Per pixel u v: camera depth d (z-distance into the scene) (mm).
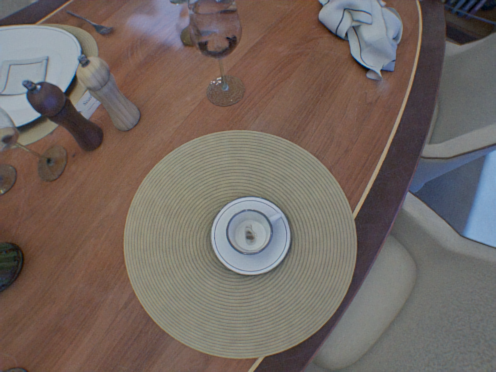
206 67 522
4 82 505
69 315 366
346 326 605
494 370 349
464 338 400
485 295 413
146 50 543
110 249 407
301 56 533
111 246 408
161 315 373
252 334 367
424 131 483
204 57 531
